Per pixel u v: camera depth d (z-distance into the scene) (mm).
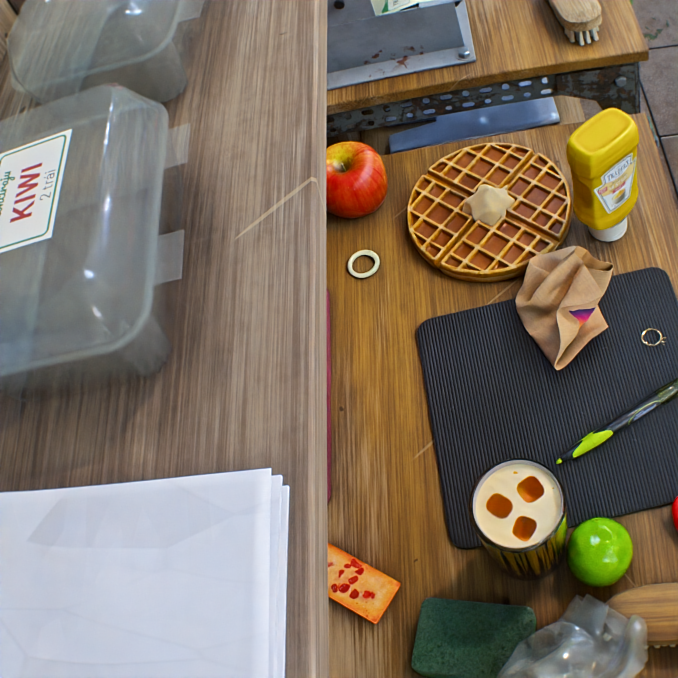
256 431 337
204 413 347
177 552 308
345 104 983
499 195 876
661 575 676
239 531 306
